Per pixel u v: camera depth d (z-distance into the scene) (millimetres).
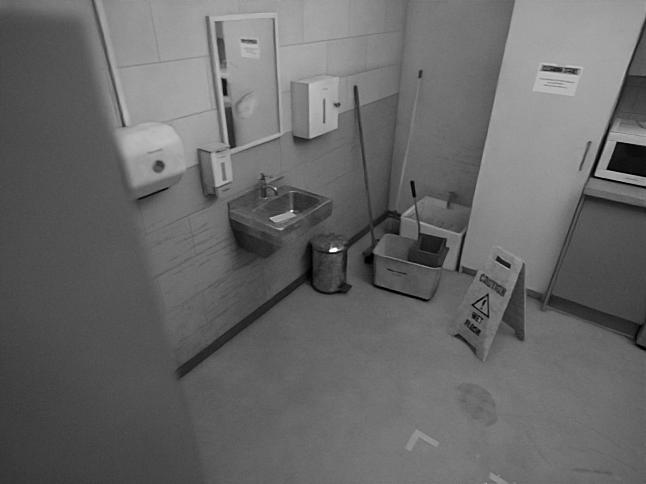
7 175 359
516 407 2124
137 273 498
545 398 2173
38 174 379
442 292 2935
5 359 405
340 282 2886
